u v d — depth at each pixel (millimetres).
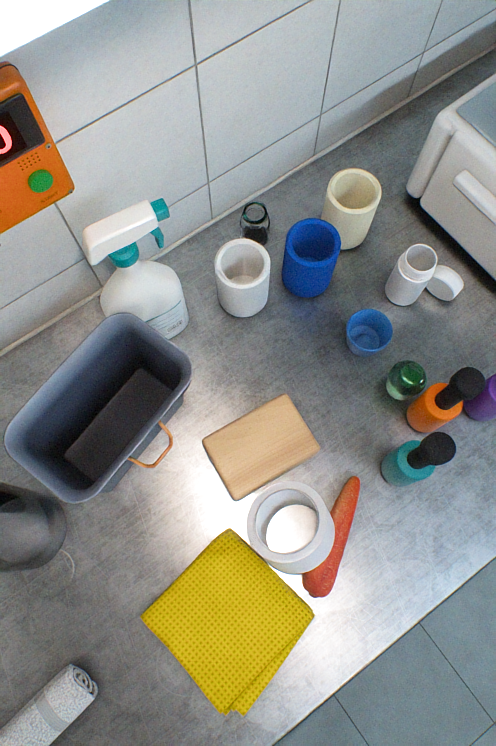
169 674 675
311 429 765
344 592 703
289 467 707
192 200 789
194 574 696
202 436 762
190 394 780
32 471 609
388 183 884
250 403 776
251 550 706
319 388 783
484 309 820
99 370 691
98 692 669
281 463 706
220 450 711
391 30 752
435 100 934
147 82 566
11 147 486
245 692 661
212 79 620
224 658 669
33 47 462
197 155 713
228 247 736
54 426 682
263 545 658
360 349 756
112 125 584
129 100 571
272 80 684
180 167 711
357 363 794
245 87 664
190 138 678
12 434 625
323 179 886
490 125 706
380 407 775
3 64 448
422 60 866
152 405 771
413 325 812
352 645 685
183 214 804
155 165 678
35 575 708
